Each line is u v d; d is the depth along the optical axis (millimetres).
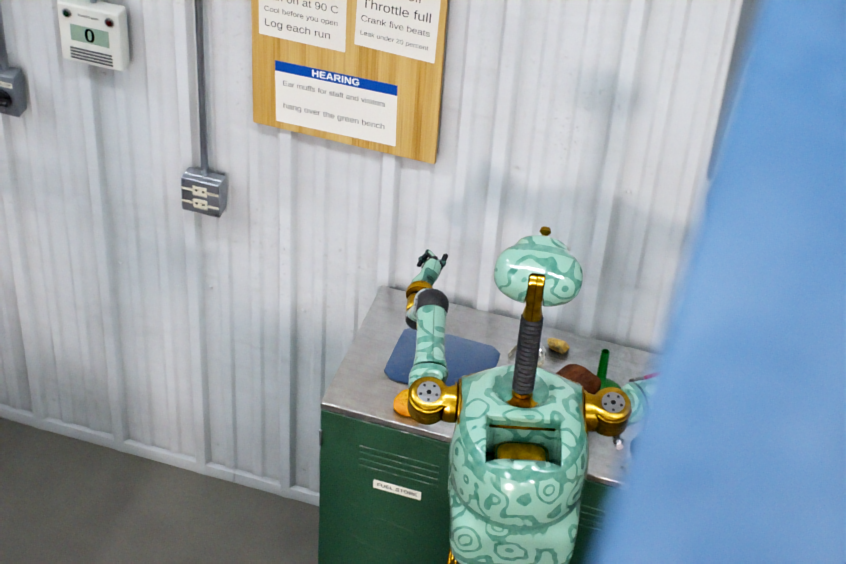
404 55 3666
